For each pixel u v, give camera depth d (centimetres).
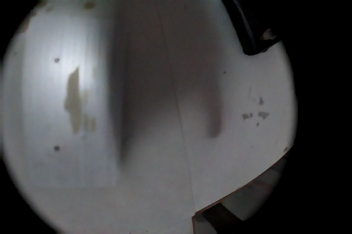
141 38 9.8
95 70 6.5
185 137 11.5
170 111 10.9
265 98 13.7
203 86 11.4
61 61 6.1
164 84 10.6
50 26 5.7
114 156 7.1
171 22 10.2
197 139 11.8
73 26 6.0
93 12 8.8
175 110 11.0
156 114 10.7
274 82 13.9
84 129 6.6
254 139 13.8
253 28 10.5
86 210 10.0
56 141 6.3
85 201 9.9
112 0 9.0
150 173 11.0
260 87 13.3
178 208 12.2
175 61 10.6
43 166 6.3
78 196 9.8
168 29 10.2
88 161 6.8
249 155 13.8
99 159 6.9
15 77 7.9
